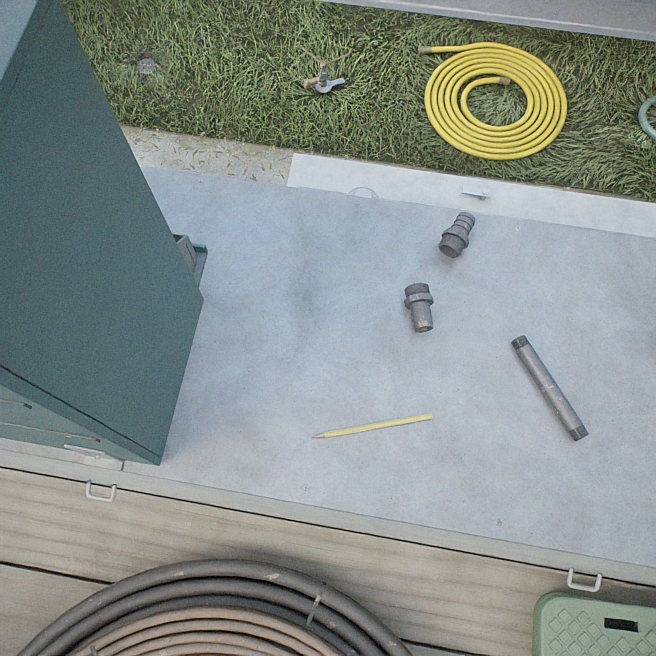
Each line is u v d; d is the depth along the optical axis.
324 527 1.223
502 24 2.303
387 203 0.889
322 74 2.101
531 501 0.736
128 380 0.603
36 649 1.064
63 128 0.410
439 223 0.876
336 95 2.189
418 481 0.746
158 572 1.109
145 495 1.247
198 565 1.114
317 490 0.743
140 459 0.710
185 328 0.769
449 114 2.133
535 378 0.778
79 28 2.288
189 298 0.766
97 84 0.446
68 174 0.426
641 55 2.210
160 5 2.350
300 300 0.834
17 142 0.362
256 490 0.744
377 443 0.763
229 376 0.796
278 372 0.798
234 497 0.860
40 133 0.384
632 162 2.074
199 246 0.844
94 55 2.266
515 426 0.769
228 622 1.032
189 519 1.229
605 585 1.178
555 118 2.118
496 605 1.167
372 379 0.793
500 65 2.205
